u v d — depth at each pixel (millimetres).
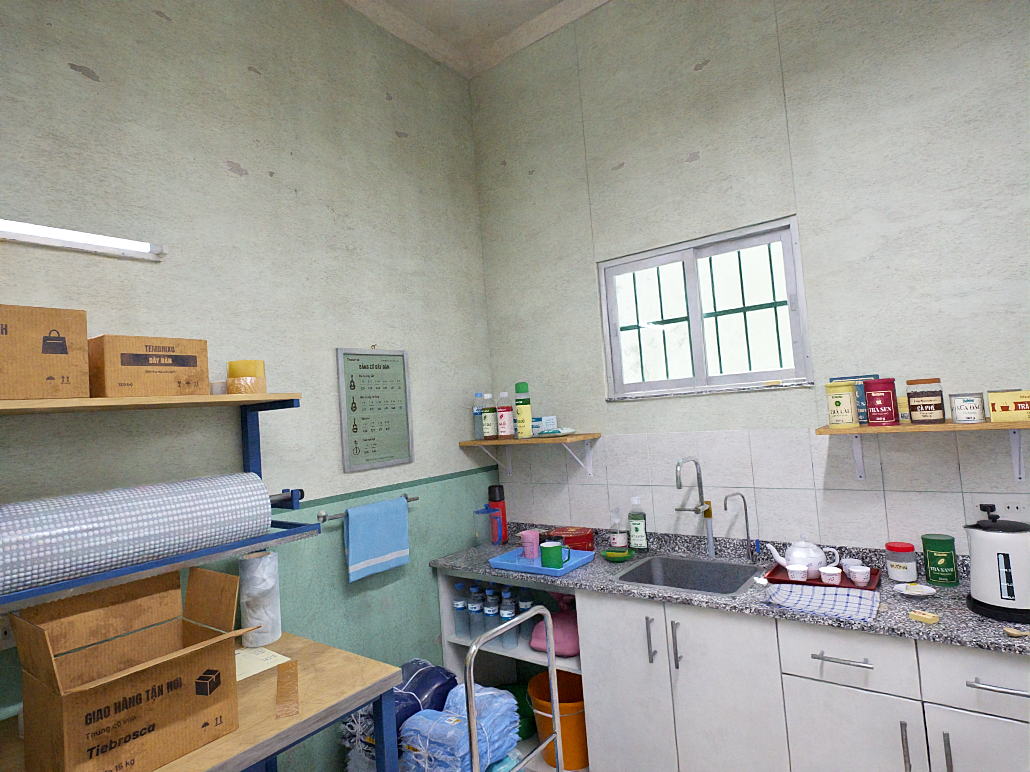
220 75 1913
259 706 1315
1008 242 1675
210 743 1174
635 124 2388
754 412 2107
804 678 1575
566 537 2357
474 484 2698
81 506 1256
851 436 1916
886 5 1854
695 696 1758
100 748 1028
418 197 2585
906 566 1734
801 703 1578
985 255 1707
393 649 2247
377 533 2130
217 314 1832
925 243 1795
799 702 1581
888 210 1853
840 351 1937
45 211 1506
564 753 2130
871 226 1882
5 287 1428
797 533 2018
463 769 1657
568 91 2585
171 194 1757
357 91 2366
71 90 1577
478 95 2909
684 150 2262
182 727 1137
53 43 1554
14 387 1201
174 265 1744
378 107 2448
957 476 1747
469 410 2719
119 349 1371
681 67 2268
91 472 1532
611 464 2459
